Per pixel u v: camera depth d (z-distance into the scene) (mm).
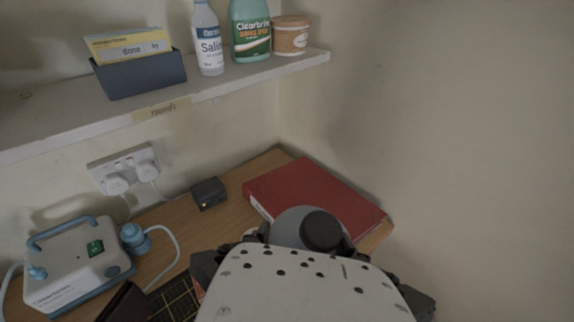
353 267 138
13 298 518
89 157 537
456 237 532
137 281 537
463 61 392
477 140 424
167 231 576
